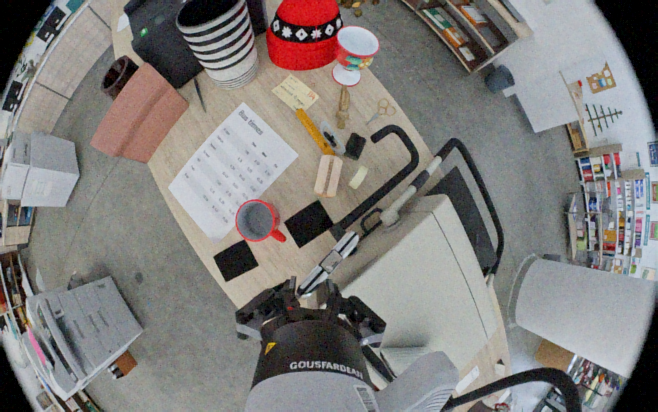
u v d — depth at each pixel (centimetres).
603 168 132.1
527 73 116.2
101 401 111.5
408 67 149.3
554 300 109.6
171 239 132.2
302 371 8.1
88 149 115.1
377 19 145.1
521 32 67.5
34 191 52.1
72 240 114.1
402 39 148.3
